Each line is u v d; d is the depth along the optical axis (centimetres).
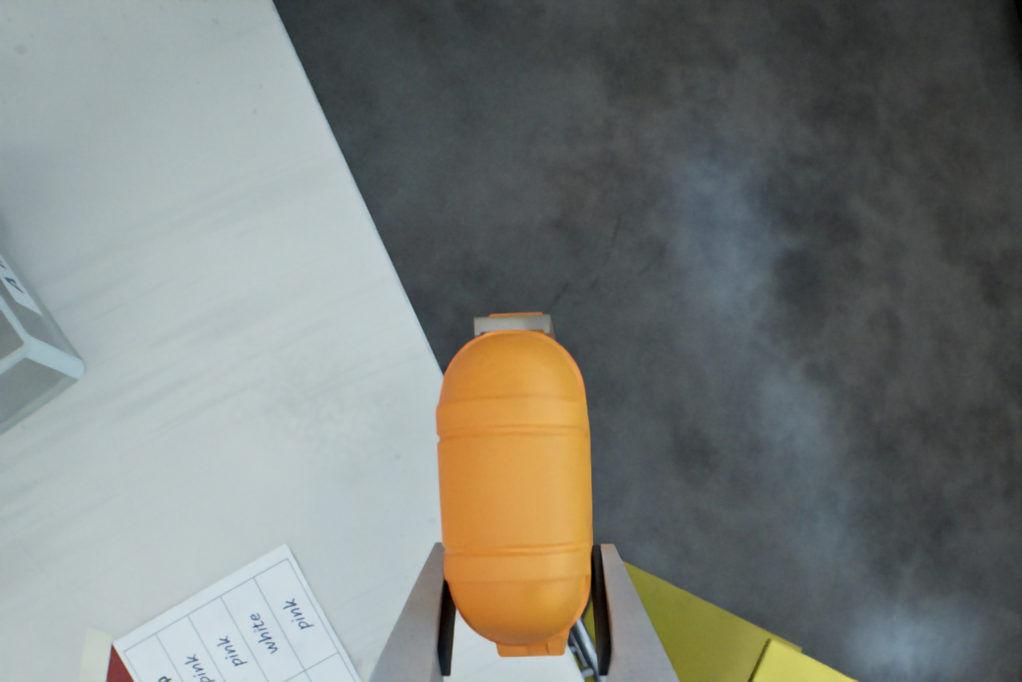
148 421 37.9
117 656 39.4
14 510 37.3
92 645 39.0
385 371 39.7
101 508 38.1
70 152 35.0
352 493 40.5
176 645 39.9
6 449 36.7
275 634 40.8
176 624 39.7
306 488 40.0
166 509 38.8
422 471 41.0
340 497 40.4
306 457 39.7
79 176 35.3
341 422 39.8
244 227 37.2
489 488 12.4
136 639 39.4
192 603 39.7
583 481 13.4
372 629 41.8
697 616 139.0
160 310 37.1
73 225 35.6
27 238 35.3
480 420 12.2
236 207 36.9
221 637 40.3
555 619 13.7
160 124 35.5
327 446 39.8
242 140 36.4
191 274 37.1
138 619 39.4
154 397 37.7
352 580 41.2
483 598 13.1
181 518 39.0
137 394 37.6
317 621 41.1
